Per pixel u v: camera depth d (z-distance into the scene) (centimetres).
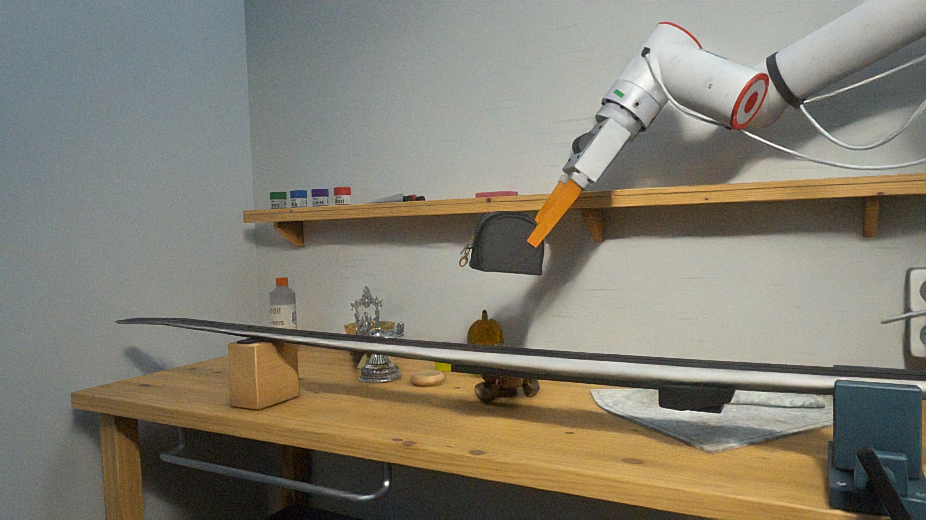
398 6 137.1
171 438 139.4
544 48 122.4
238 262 155.7
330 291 150.2
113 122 128.3
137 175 132.8
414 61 136.0
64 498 119.6
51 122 118.0
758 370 67.3
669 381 71.5
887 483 52.9
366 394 105.5
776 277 106.0
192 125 144.5
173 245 140.1
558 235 123.3
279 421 92.1
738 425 82.6
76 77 122.0
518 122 125.8
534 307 126.4
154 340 135.9
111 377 127.6
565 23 120.2
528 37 123.8
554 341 124.9
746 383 67.7
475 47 129.2
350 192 140.4
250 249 159.0
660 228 114.3
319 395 105.8
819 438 77.8
